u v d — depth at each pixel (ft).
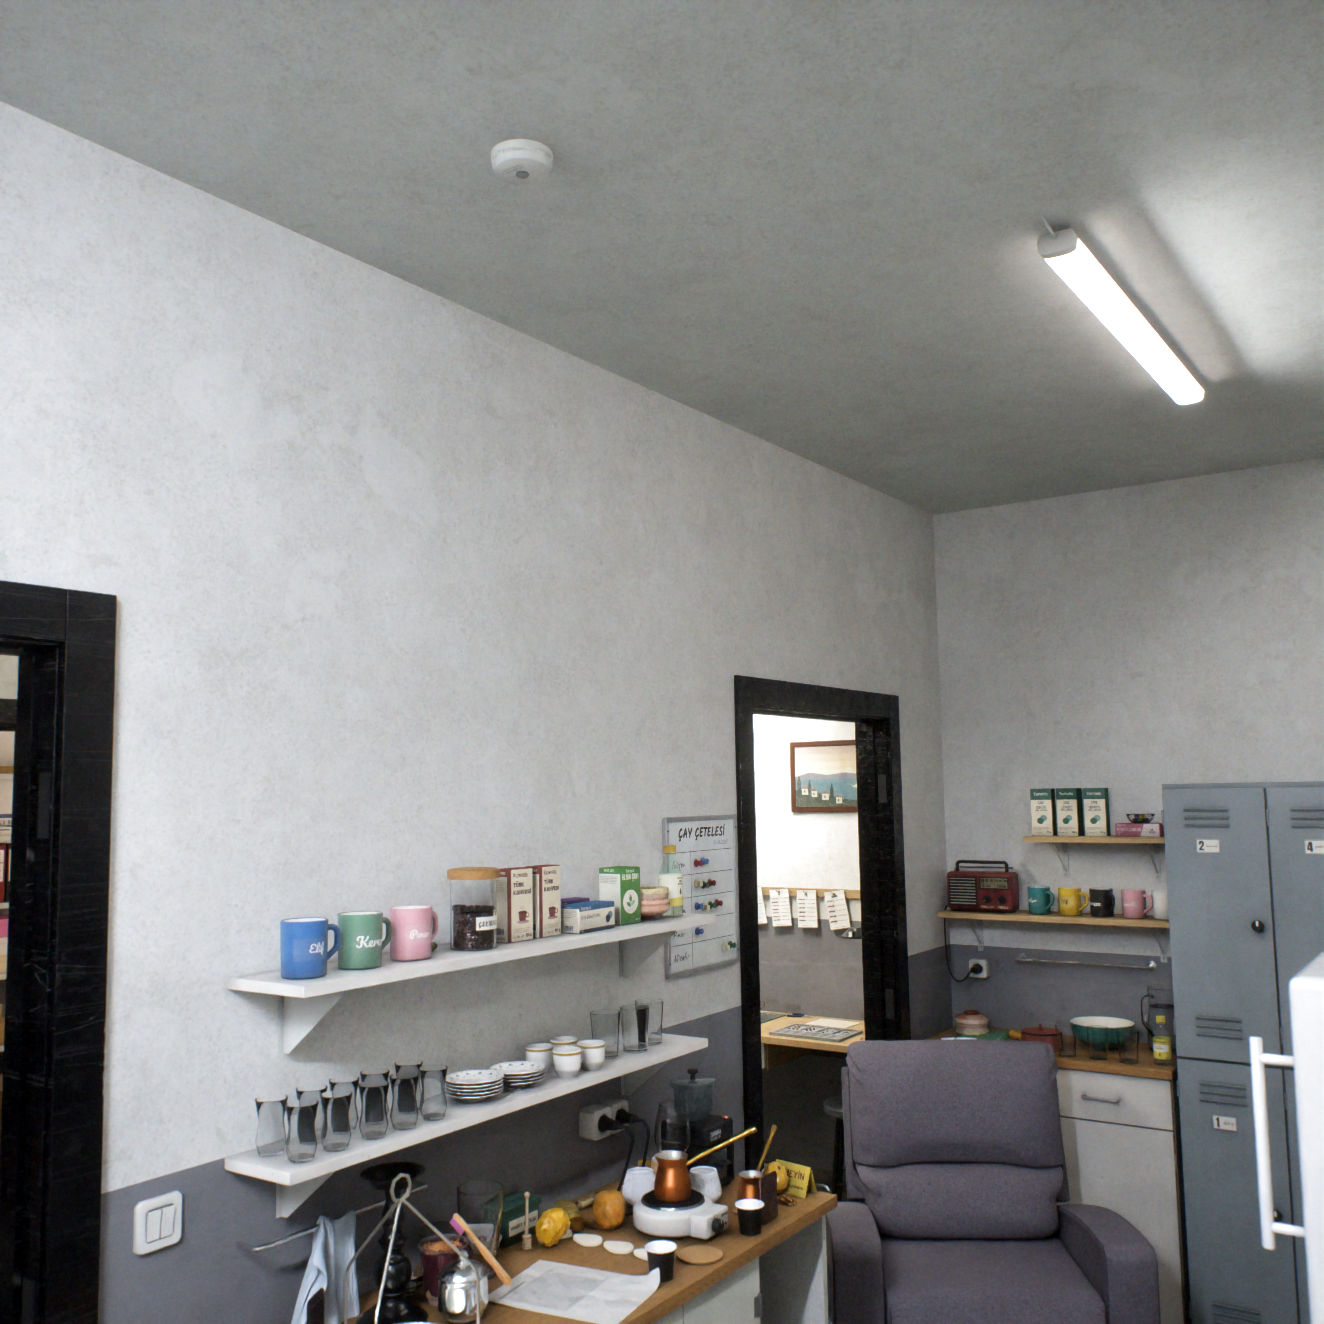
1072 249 7.769
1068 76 6.200
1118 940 14.496
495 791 8.920
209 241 7.232
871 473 13.988
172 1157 6.633
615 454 10.430
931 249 8.172
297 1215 7.265
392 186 7.203
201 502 7.065
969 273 8.566
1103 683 14.801
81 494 6.469
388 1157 7.863
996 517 15.701
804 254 8.216
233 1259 6.894
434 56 5.941
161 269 6.956
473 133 6.640
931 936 15.195
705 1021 10.955
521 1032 8.969
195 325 7.114
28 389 6.273
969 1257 11.584
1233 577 14.064
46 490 6.314
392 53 5.911
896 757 14.591
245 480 7.324
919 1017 14.734
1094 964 14.454
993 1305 10.574
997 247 8.159
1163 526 14.538
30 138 6.375
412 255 8.129
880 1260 10.781
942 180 7.243
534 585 9.439
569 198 7.385
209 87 6.168
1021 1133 12.357
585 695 9.863
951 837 15.739
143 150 6.756
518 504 9.351
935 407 11.588
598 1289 7.598
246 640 7.251
